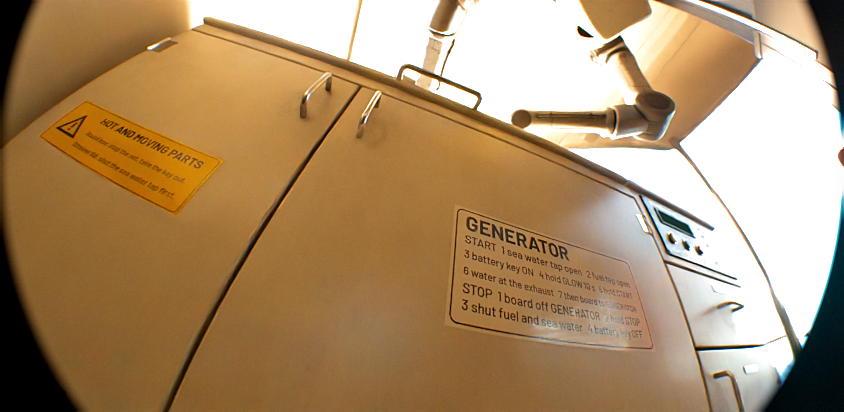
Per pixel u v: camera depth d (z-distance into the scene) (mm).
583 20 624
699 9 378
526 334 242
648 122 526
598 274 332
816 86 176
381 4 1344
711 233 586
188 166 238
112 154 207
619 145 1697
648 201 541
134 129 236
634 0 532
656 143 1634
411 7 1336
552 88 1525
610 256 366
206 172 242
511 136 508
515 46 1394
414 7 1333
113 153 208
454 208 328
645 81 594
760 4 215
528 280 289
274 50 438
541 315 262
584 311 282
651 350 267
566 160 525
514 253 310
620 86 655
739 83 1171
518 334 239
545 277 300
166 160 231
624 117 536
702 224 606
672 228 502
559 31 1289
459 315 236
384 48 1522
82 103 223
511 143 491
